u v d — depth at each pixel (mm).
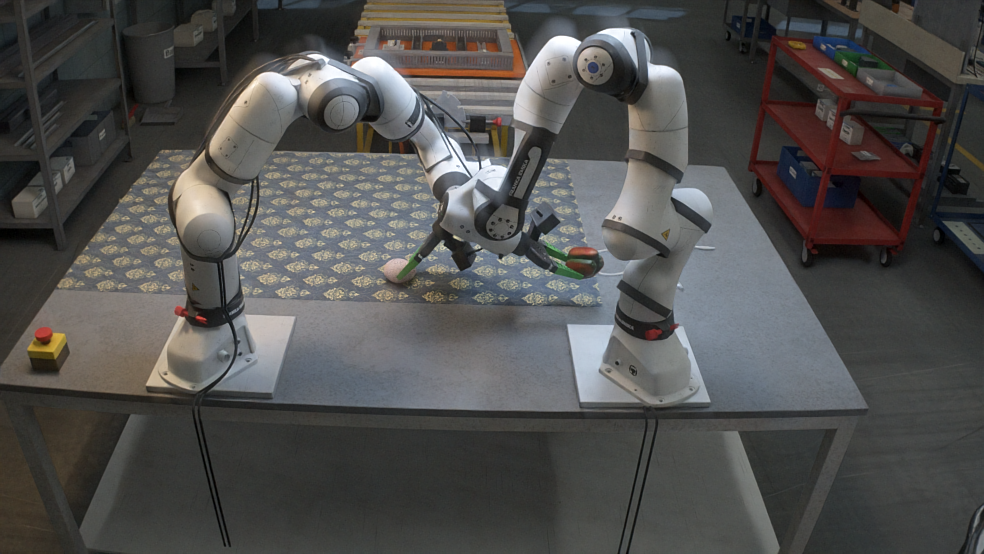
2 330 3078
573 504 2201
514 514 2161
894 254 3807
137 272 1988
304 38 6836
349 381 1680
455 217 1727
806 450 2750
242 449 2307
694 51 7080
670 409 1651
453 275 2056
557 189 2513
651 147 1485
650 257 1638
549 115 1569
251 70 6042
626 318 1657
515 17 7730
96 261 2022
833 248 4050
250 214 2282
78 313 1819
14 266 3506
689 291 2046
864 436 2815
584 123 5347
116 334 1761
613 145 5047
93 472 2468
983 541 1644
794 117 4182
